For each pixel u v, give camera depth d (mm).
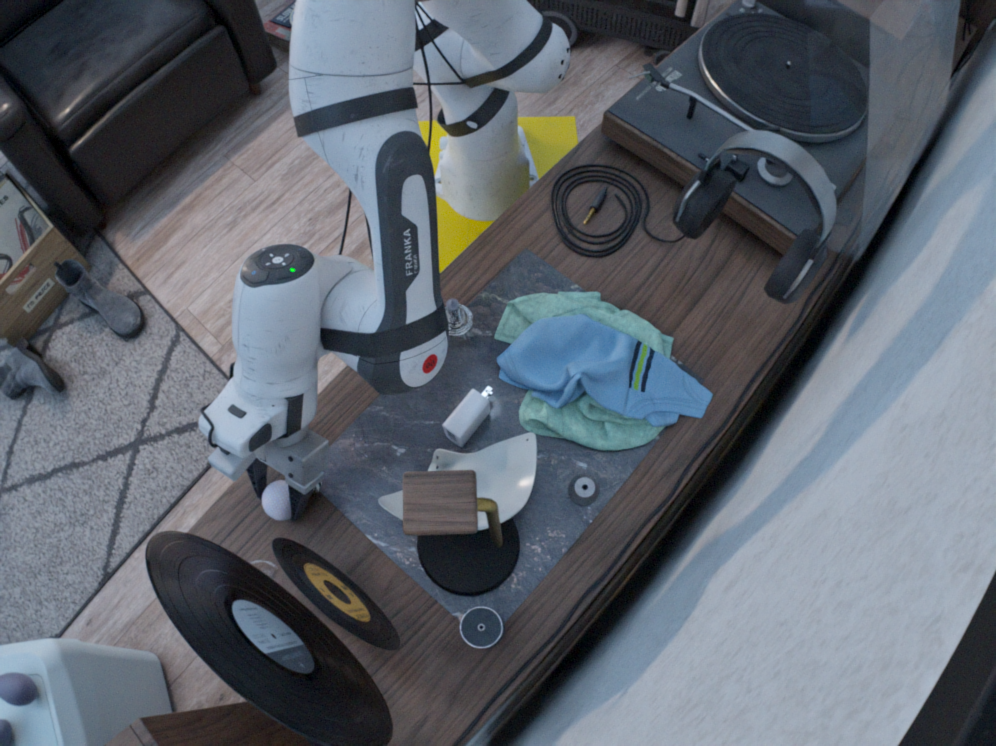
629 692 476
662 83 908
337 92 515
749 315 893
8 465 1562
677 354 873
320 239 1806
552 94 1993
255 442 632
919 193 989
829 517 346
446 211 1149
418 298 614
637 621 734
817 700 195
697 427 835
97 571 1457
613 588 1334
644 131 933
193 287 1762
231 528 797
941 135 1210
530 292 911
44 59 1546
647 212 954
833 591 259
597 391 808
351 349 640
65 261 1618
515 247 940
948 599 162
